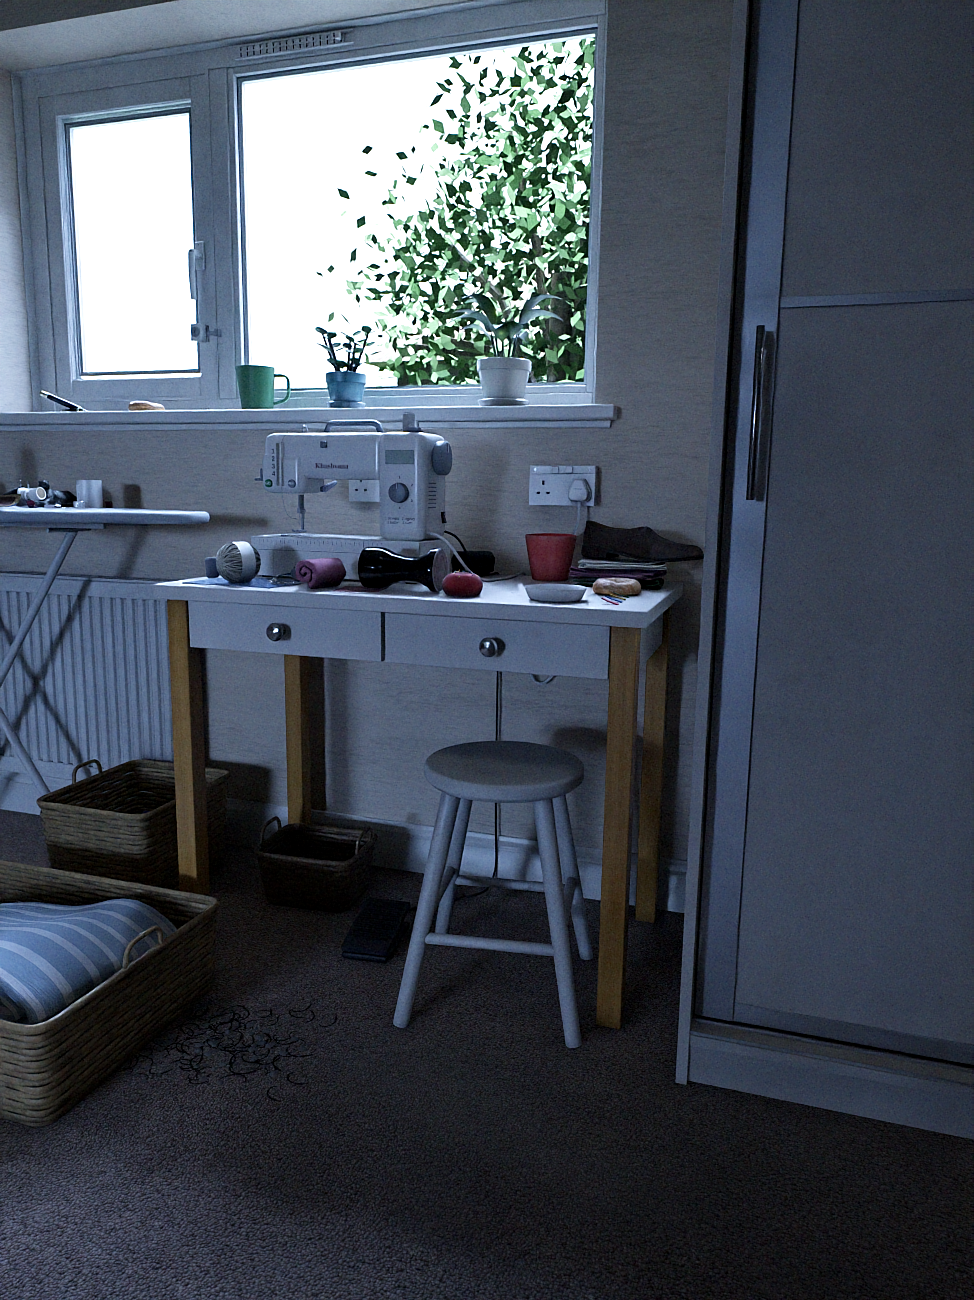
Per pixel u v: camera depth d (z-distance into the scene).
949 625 1.305
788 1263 1.138
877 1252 1.157
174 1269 1.116
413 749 2.250
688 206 1.867
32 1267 1.115
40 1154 1.303
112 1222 1.185
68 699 2.441
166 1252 1.140
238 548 1.767
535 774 1.613
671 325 1.912
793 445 1.332
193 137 2.423
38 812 2.633
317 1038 1.587
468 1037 1.597
